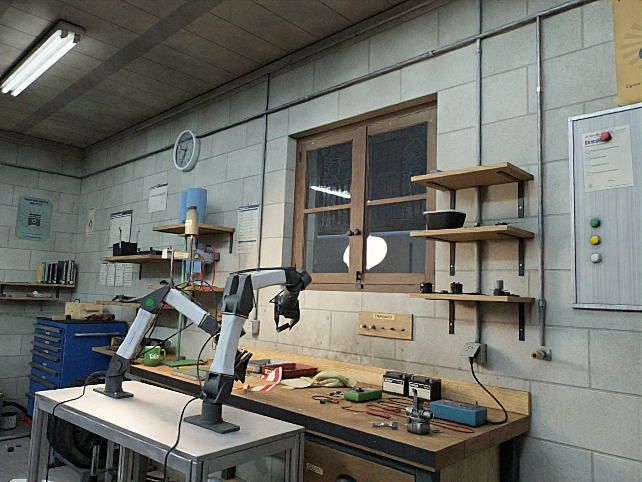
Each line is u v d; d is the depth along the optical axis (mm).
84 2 2483
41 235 4811
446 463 1349
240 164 3184
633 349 1579
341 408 1762
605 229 1658
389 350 2229
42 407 1832
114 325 3921
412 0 2350
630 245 1602
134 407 1701
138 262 3889
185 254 2691
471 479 1614
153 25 2677
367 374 2276
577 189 1733
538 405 1761
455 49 2156
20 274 4665
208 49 2921
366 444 1464
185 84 3435
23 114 4173
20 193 4699
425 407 1830
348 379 2201
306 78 2824
